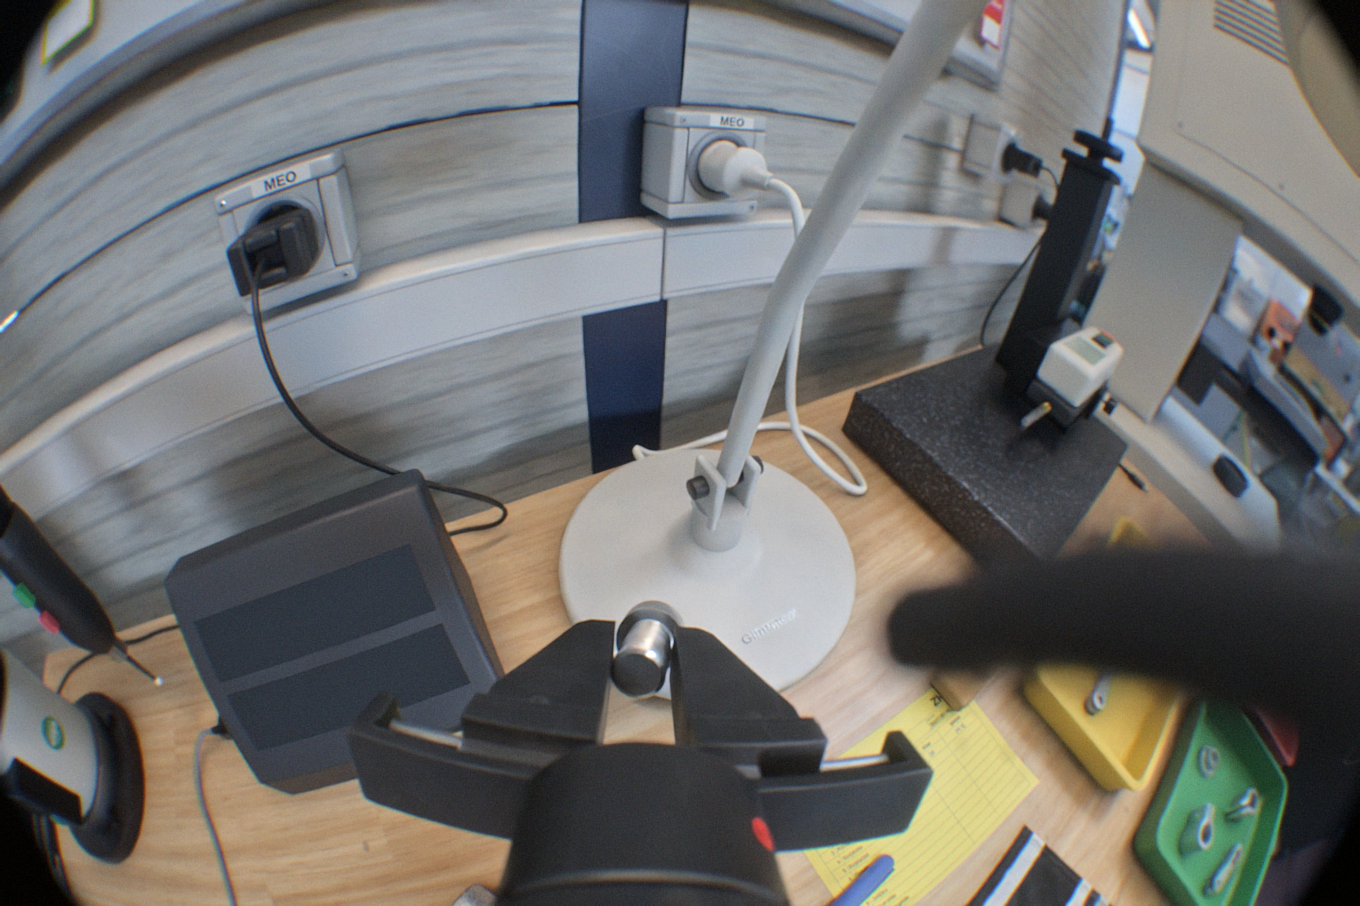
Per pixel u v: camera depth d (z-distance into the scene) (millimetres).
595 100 264
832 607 276
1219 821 108
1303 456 255
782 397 578
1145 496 397
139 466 201
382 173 224
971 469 335
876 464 406
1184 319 431
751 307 460
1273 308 2561
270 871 113
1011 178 464
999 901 138
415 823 169
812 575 290
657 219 332
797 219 248
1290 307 2433
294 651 162
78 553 169
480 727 94
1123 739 197
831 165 392
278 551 166
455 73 207
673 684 163
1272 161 169
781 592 278
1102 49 441
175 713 155
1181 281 418
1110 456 366
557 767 81
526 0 195
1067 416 331
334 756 161
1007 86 418
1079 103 509
